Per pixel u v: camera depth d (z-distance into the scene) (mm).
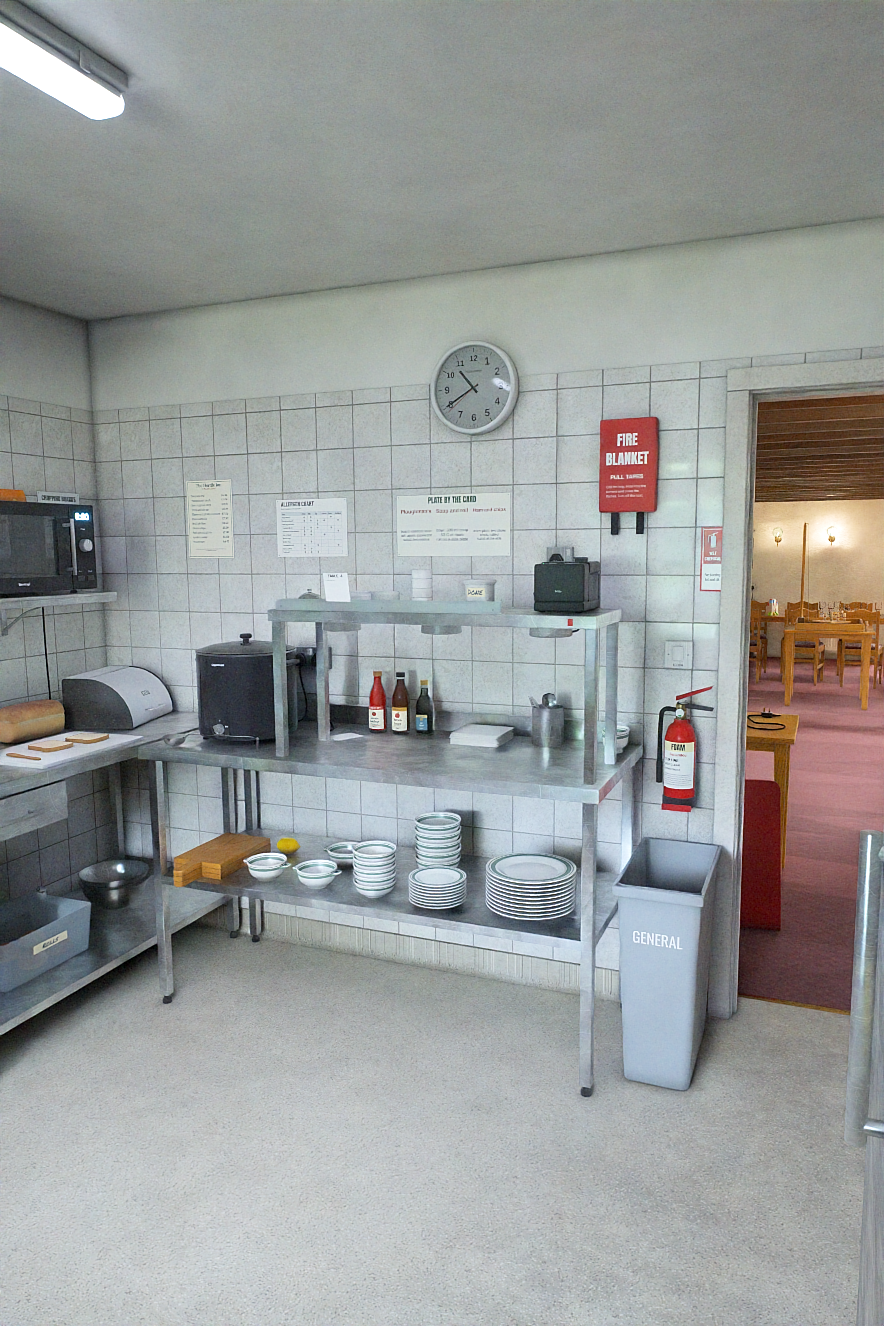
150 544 3685
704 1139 2411
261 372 3400
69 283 3150
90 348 3683
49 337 3498
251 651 3038
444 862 3009
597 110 1936
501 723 3177
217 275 3073
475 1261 2006
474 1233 2087
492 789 2564
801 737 7452
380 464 3258
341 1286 1941
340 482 3327
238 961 3479
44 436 3489
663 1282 1943
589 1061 2580
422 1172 2293
